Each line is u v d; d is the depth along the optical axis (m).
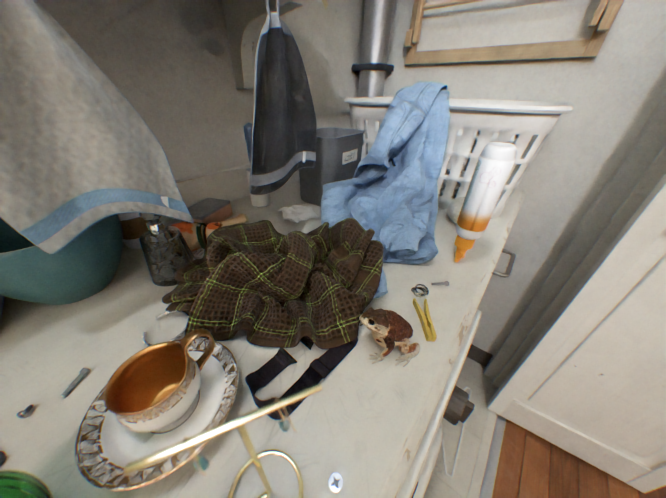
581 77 0.667
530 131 0.506
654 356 0.664
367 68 0.893
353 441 0.235
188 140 0.597
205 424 0.236
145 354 0.242
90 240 0.334
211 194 0.670
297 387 0.274
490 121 0.531
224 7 0.547
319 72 0.825
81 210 0.271
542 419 0.947
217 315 0.344
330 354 0.307
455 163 0.618
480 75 0.796
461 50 0.786
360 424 0.247
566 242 0.837
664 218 0.537
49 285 0.322
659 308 0.613
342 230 0.432
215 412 0.242
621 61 0.616
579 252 0.788
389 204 0.524
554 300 0.856
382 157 0.501
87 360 0.301
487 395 1.136
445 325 0.353
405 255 0.466
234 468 0.218
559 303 0.849
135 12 0.453
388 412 0.257
